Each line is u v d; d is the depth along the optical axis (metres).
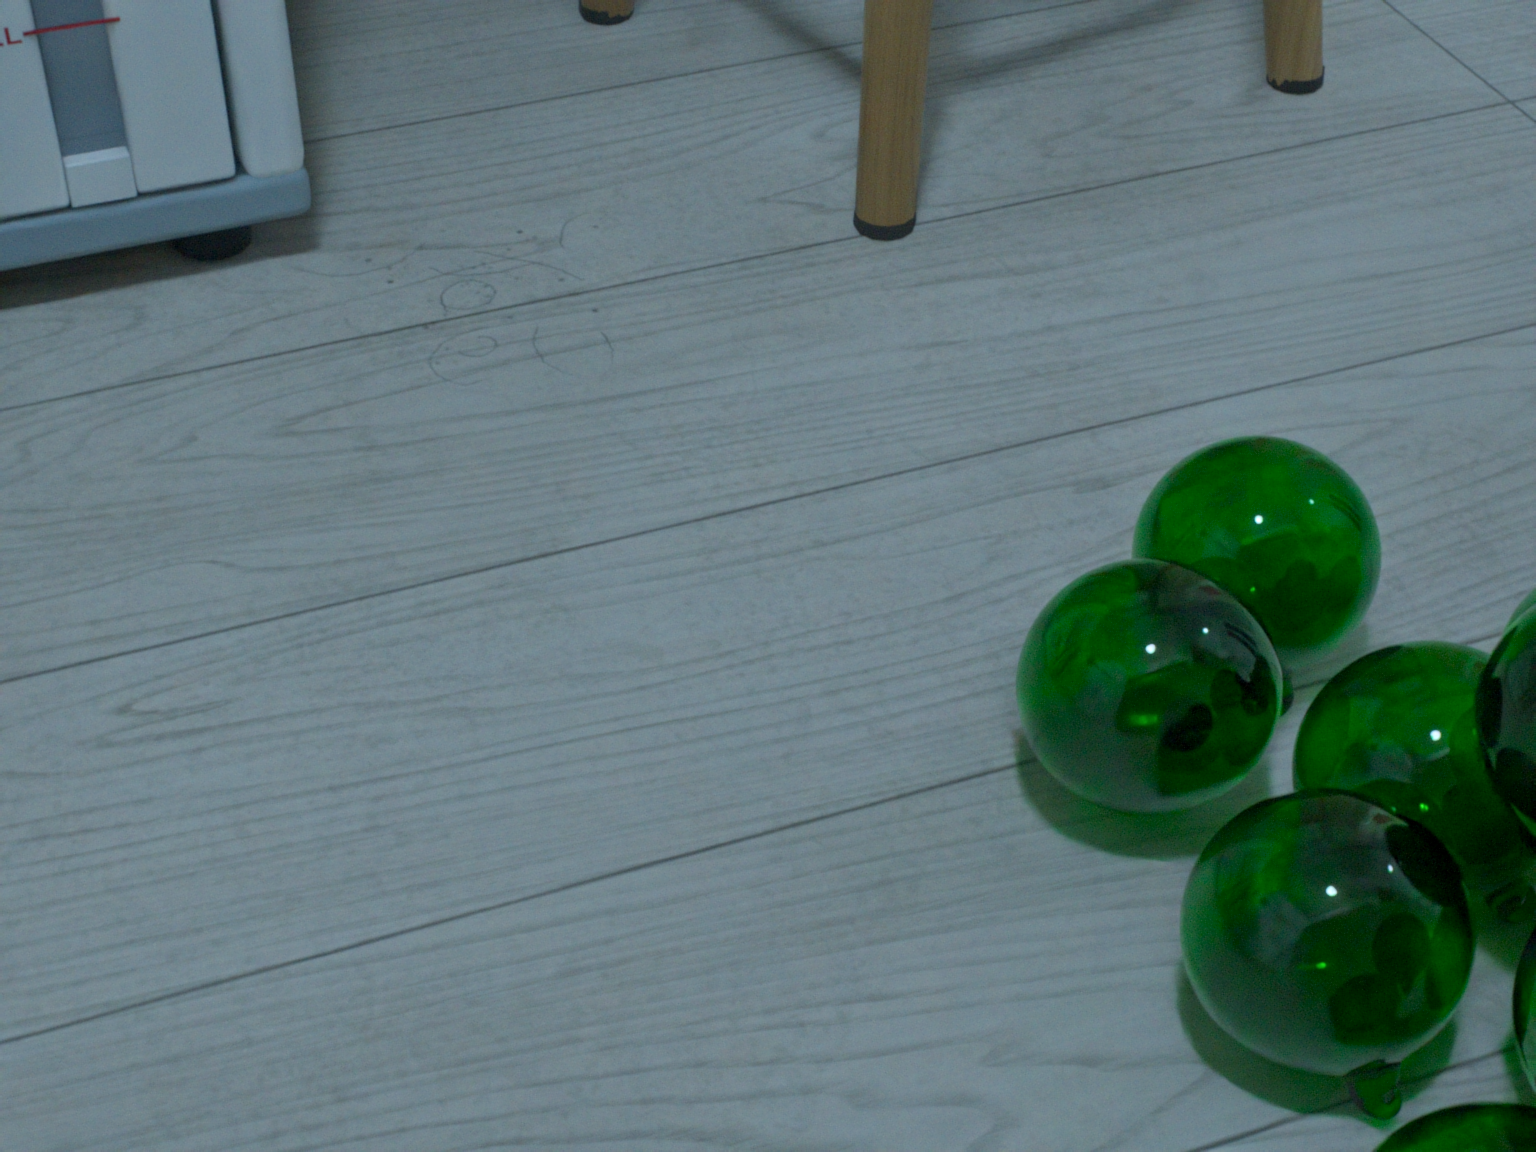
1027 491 0.938
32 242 1.000
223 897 0.779
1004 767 0.826
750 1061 0.732
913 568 0.903
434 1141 0.709
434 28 1.211
